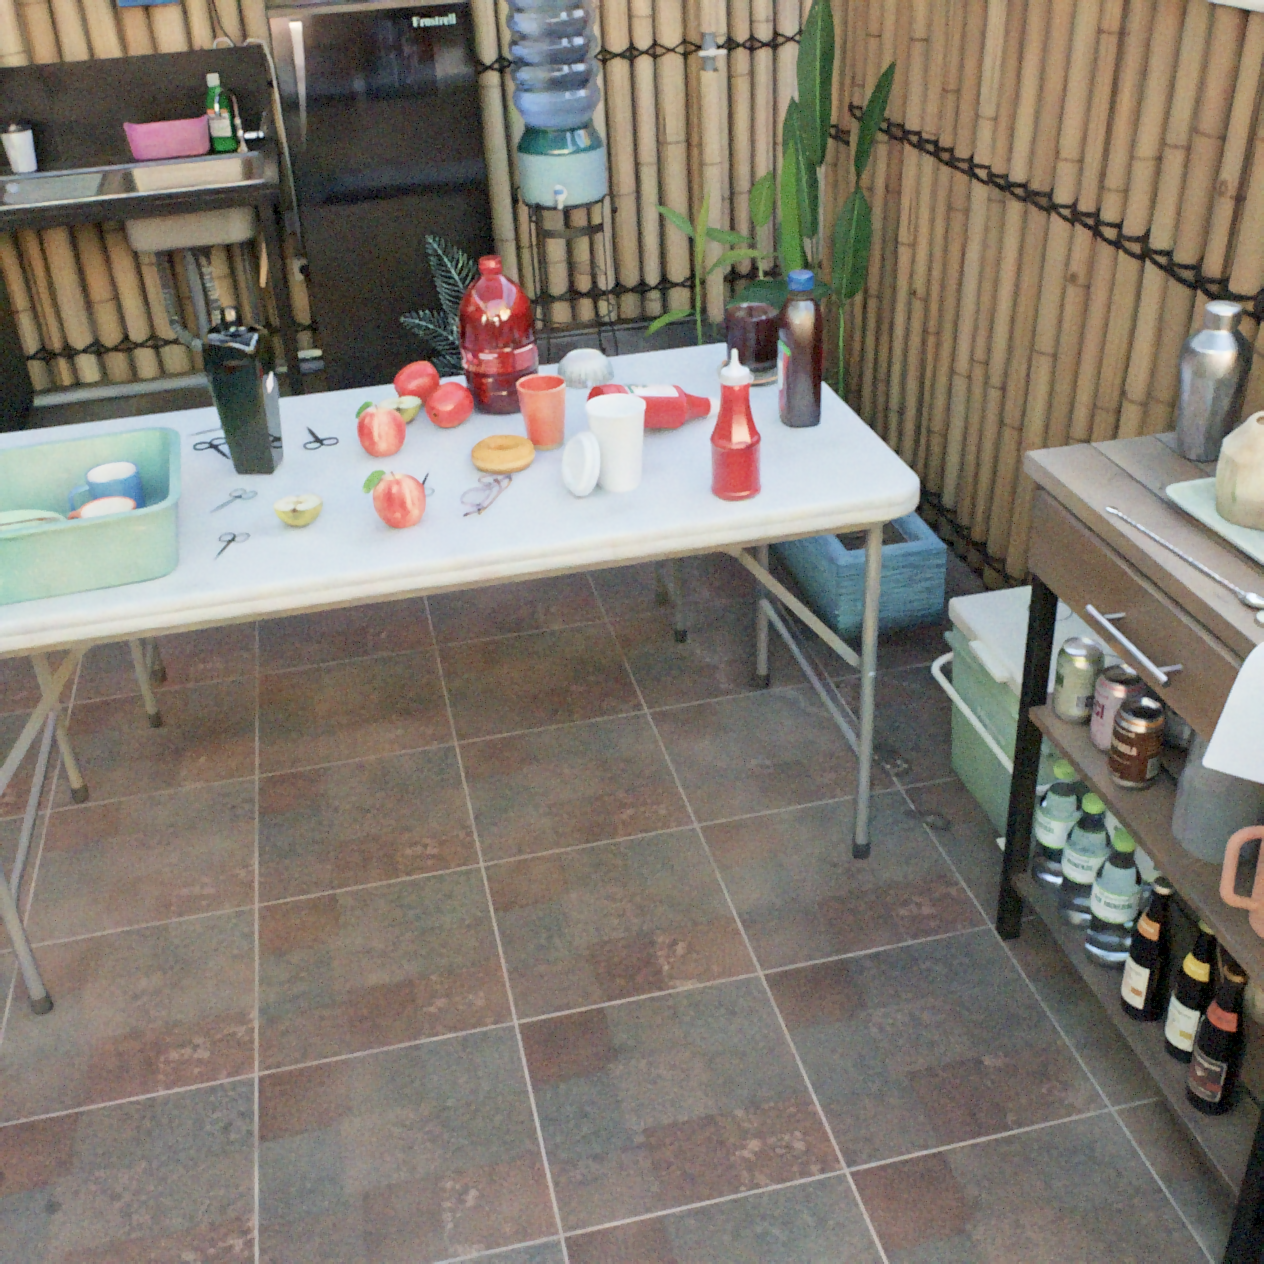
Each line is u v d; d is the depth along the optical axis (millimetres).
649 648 3200
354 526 2103
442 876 2553
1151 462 1898
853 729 2887
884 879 2488
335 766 2864
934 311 3403
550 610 3373
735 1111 2066
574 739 2905
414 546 2037
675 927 2409
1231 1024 1768
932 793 2692
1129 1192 1914
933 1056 2137
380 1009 2277
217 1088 2151
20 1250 1919
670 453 2278
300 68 3856
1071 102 2626
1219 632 1557
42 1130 2096
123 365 4807
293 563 2009
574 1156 2011
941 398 3432
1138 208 2478
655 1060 2157
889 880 2485
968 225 3132
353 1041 2220
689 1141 2024
